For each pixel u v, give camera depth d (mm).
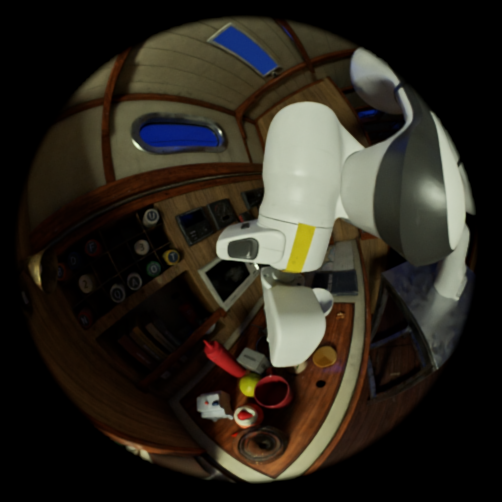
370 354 541
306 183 96
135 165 265
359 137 421
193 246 439
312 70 207
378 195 56
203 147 441
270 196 123
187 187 427
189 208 439
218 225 506
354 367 189
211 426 146
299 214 106
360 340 246
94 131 114
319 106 66
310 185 96
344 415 84
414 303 179
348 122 406
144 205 315
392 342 474
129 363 237
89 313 163
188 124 393
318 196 100
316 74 255
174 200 398
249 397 233
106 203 207
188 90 276
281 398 203
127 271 366
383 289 366
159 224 371
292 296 130
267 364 296
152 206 362
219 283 468
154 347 301
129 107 167
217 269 469
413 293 204
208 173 454
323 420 99
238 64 201
